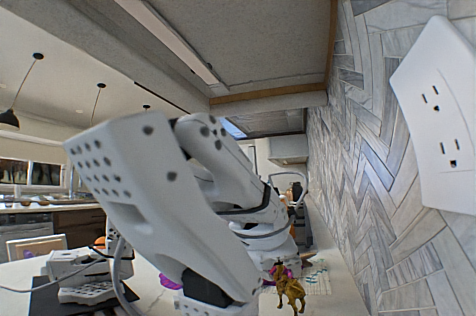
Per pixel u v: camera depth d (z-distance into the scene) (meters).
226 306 0.083
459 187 0.061
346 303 0.173
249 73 0.363
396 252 0.125
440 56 0.057
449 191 0.068
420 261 0.086
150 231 0.069
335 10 0.167
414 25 0.068
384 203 0.166
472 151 0.052
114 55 0.210
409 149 0.117
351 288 0.210
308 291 0.224
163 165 0.060
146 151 0.055
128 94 2.485
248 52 0.292
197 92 0.420
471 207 0.051
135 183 0.054
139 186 0.054
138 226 0.074
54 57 1.369
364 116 0.204
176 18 0.202
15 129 1.188
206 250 0.062
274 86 0.421
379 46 0.118
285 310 0.181
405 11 0.067
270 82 0.402
